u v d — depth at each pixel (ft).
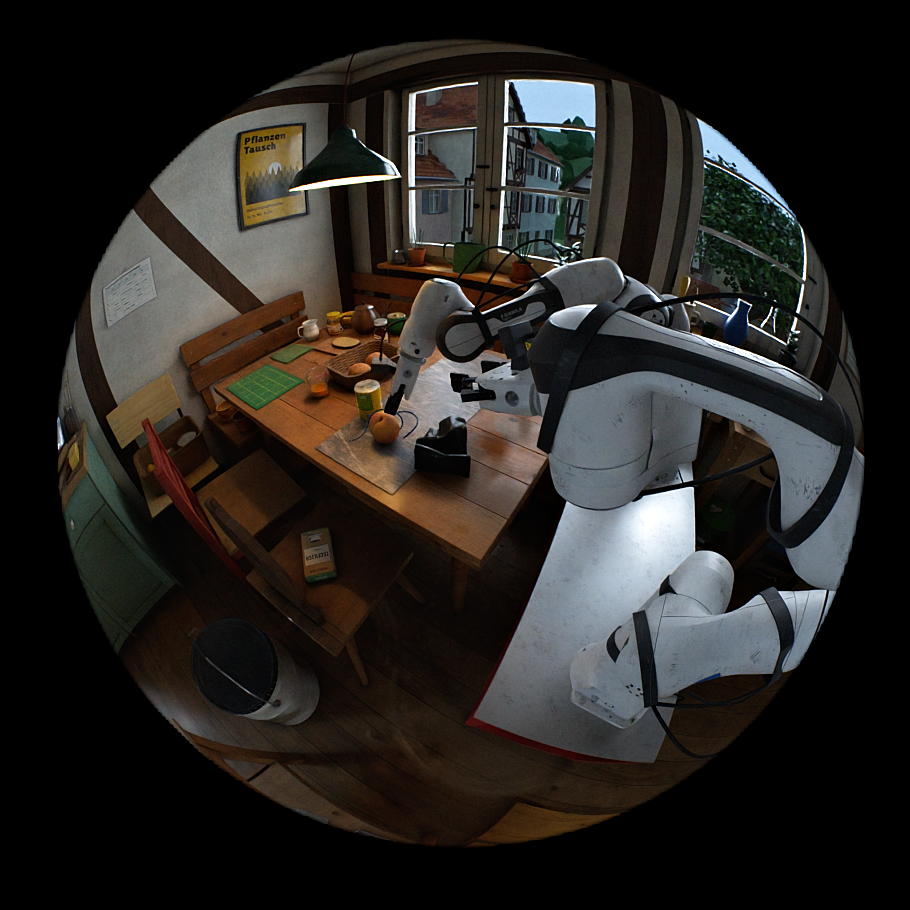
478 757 2.697
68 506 1.672
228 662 2.280
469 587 4.453
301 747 2.552
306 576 2.847
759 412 0.470
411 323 2.323
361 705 3.130
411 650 3.737
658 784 1.860
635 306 1.923
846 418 0.332
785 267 2.498
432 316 2.246
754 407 0.475
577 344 0.666
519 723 1.672
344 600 2.799
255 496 3.662
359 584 2.937
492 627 4.005
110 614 2.305
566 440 0.819
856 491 0.283
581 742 1.521
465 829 1.809
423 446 2.661
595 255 4.286
